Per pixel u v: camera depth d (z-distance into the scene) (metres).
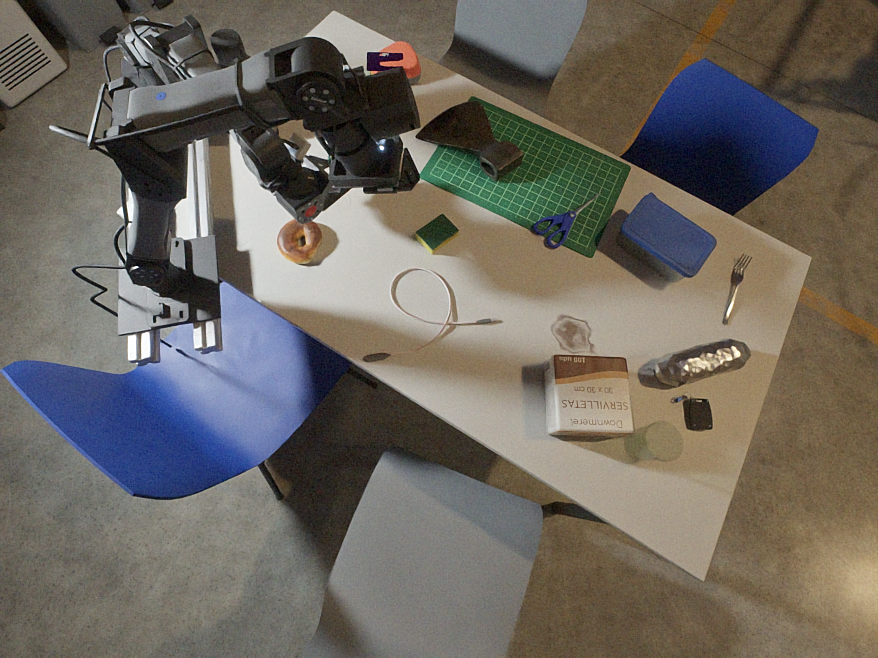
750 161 1.283
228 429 1.128
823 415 1.721
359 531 1.069
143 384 1.123
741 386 0.951
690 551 0.832
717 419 0.922
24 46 1.833
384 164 0.646
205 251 0.919
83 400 0.893
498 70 1.585
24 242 1.732
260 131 0.732
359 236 1.009
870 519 1.600
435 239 0.993
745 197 1.349
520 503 1.121
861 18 2.570
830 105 2.303
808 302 1.889
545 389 0.903
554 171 1.107
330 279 0.968
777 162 1.239
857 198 2.103
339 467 1.533
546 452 0.875
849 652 1.449
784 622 1.467
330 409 1.597
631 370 0.946
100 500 1.447
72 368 0.965
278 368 1.191
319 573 1.421
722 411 0.929
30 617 1.329
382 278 0.977
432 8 2.338
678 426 0.912
